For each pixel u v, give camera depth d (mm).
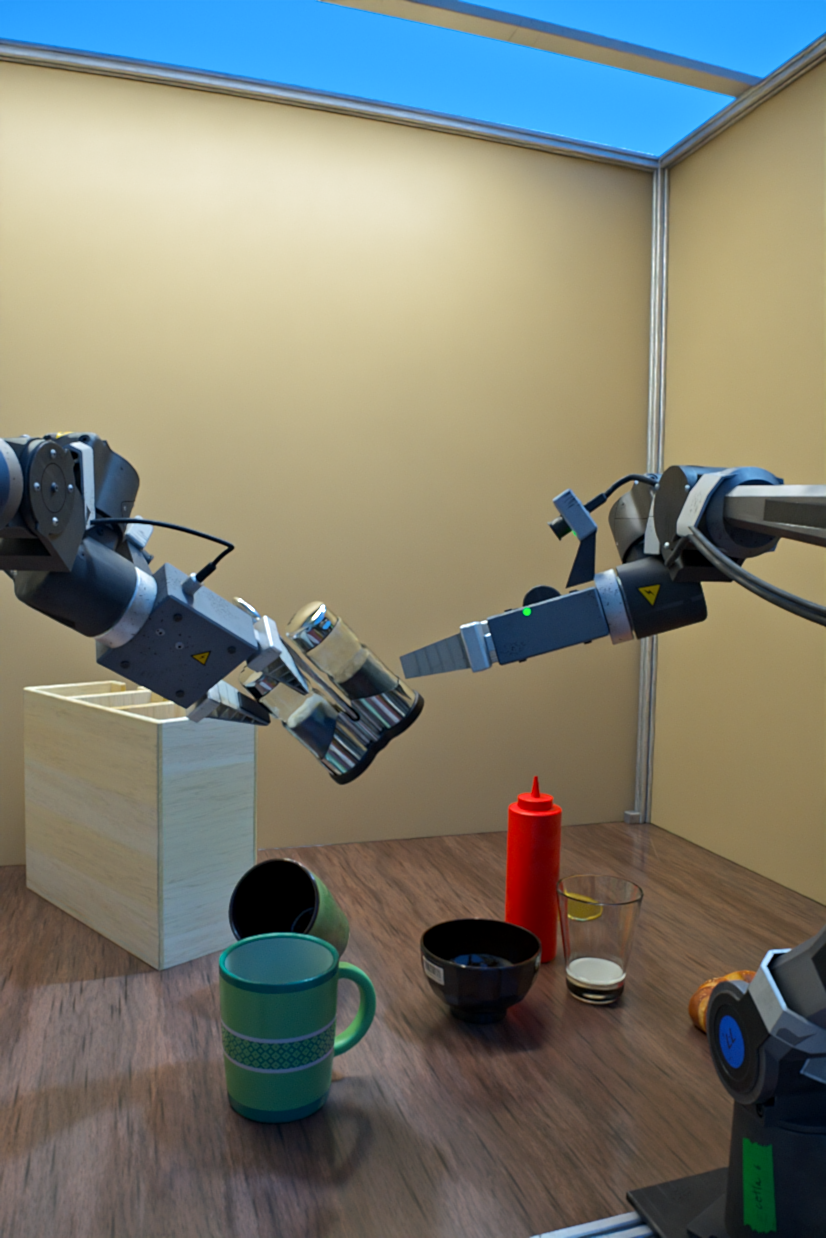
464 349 1284
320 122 1199
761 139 1148
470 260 1279
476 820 1335
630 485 1383
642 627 613
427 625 1292
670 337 1357
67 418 1123
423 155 1248
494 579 1320
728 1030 458
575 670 1372
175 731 847
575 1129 609
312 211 1204
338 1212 522
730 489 515
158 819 838
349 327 1230
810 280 1069
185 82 1128
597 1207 529
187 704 617
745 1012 441
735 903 1054
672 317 1351
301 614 670
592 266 1341
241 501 1198
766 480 516
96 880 929
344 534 1246
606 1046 723
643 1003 799
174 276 1153
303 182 1197
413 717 688
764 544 524
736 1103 465
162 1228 503
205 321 1169
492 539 1316
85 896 948
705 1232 467
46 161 1095
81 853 951
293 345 1207
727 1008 460
